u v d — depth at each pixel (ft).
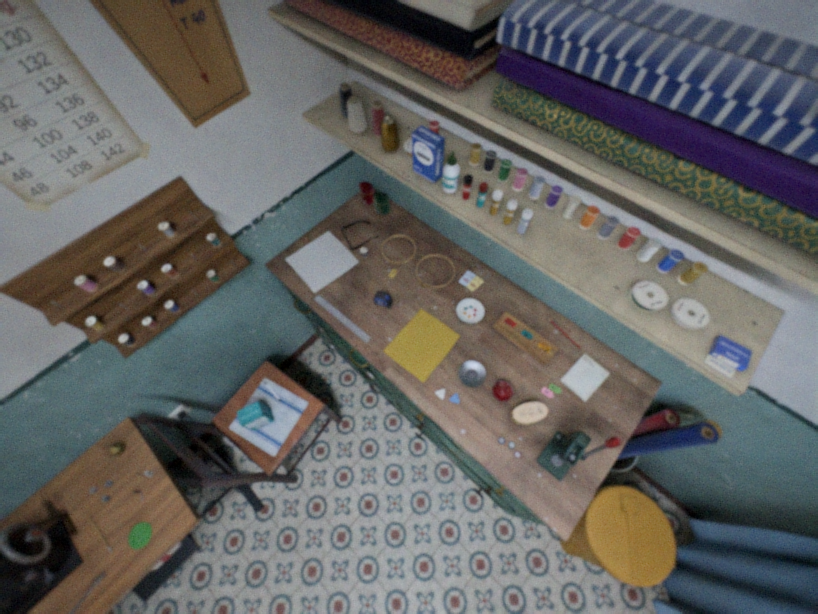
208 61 3.109
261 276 5.226
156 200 3.446
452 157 3.036
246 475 4.612
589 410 3.993
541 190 3.299
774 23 1.760
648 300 2.655
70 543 3.921
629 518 4.801
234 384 6.368
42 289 3.174
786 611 3.246
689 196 1.870
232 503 6.265
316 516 6.120
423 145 3.124
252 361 6.358
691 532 5.797
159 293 3.855
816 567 3.434
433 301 4.731
